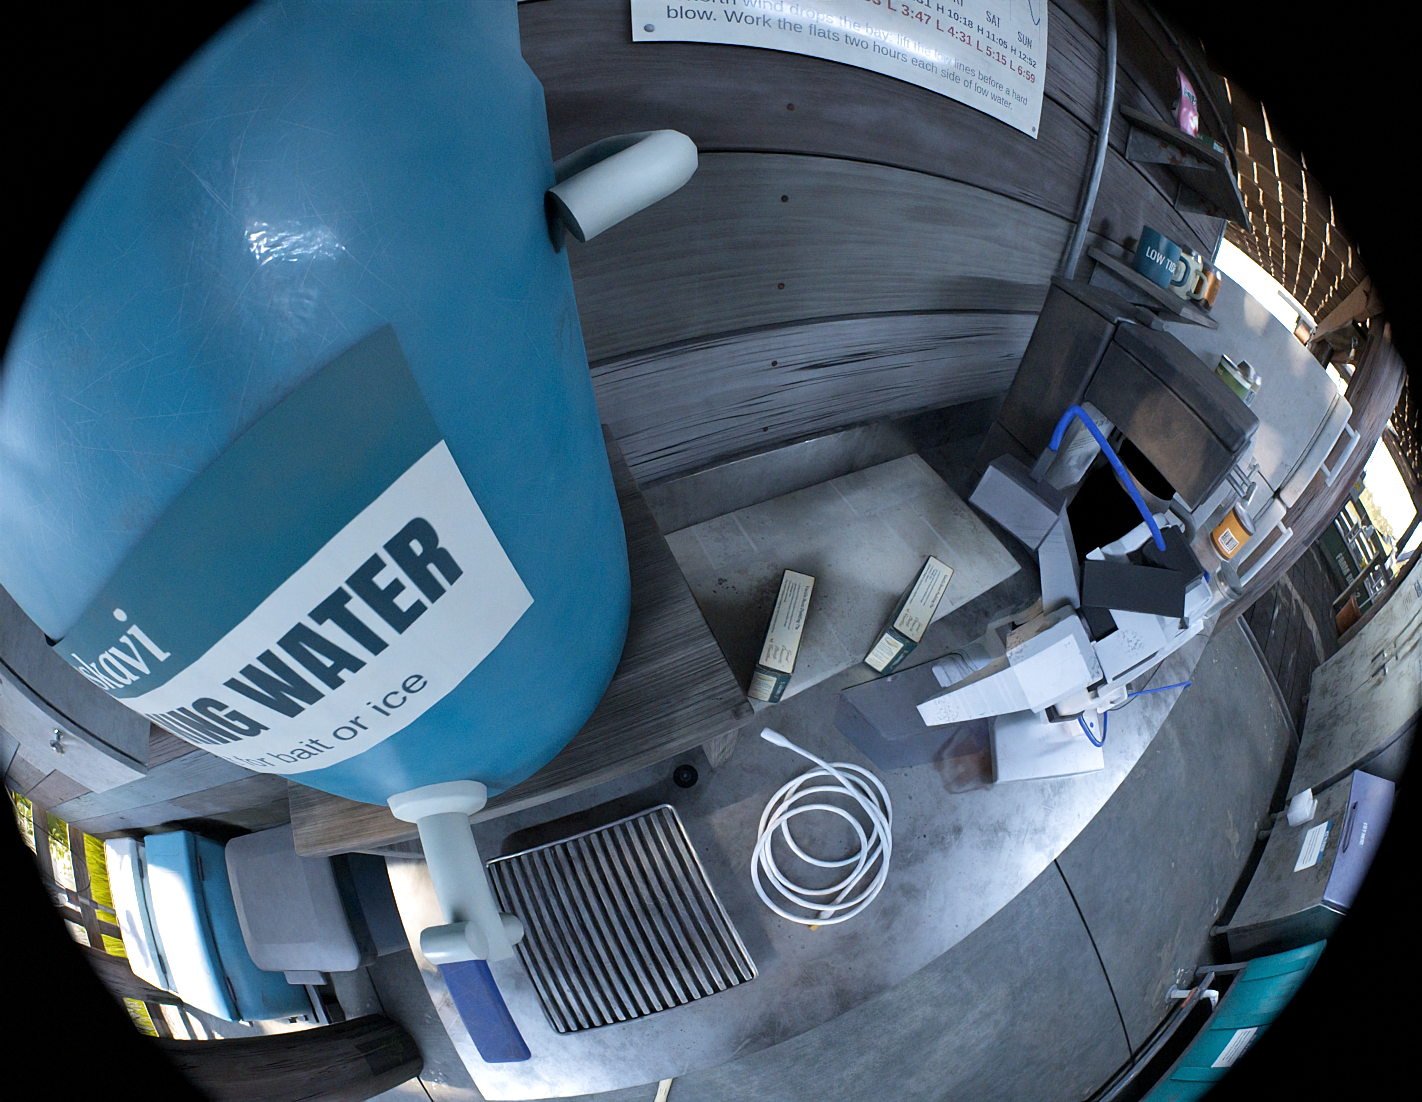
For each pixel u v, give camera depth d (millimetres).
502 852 360
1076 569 169
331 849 187
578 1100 587
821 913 321
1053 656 157
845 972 288
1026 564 546
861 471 648
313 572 70
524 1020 253
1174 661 433
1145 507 138
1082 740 383
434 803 156
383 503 79
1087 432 452
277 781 661
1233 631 1319
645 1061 235
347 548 76
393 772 135
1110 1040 407
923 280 420
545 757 216
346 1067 323
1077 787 363
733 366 436
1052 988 671
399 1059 508
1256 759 878
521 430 116
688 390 439
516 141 70
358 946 452
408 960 816
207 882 492
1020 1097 394
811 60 187
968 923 299
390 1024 627
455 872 145
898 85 211
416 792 153
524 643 152
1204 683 1197
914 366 535
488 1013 98
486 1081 195
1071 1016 566
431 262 65
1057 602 172
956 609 509
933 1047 649
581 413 156
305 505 63
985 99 215
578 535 168
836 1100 577
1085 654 149
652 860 359
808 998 275
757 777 409
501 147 66
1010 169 301
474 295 81
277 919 409
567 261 135
